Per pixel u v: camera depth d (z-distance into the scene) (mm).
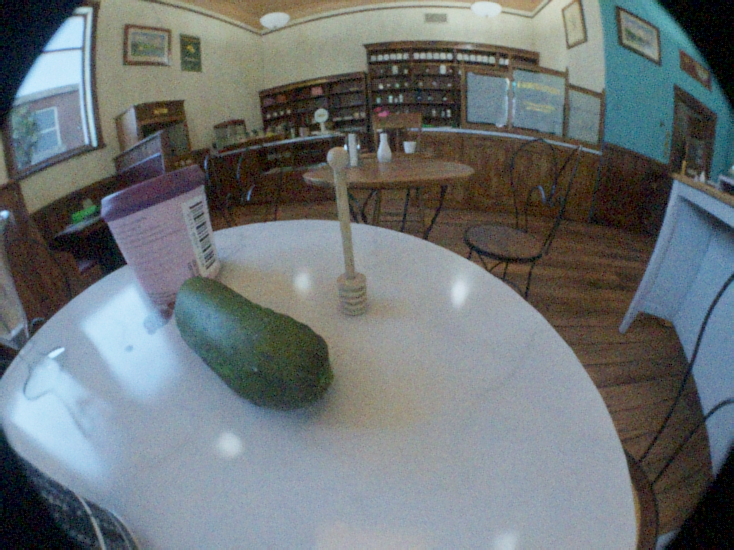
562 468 74
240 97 3629
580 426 88
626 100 1526
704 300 500
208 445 94
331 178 683
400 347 151
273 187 3446
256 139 3116
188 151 2420
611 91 1554
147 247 165
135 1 962
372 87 3980
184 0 1600
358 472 89
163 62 1876
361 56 3685
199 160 3099
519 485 74
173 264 186
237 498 74
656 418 534
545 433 91
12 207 426
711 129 1000
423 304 185
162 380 125
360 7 3089
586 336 1022
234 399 120
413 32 3265
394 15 3114
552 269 1596
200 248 209
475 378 126
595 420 88
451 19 2972
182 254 191
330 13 3213
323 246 283
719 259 413
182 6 1637
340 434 105
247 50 3366
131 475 68
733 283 312
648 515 118
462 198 2720
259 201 3615
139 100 1808
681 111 1694
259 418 111
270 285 219
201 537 55
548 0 1801
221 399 119
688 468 277
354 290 169
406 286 206
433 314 175
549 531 52
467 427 103
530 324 157
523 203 2578
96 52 941
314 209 3078
